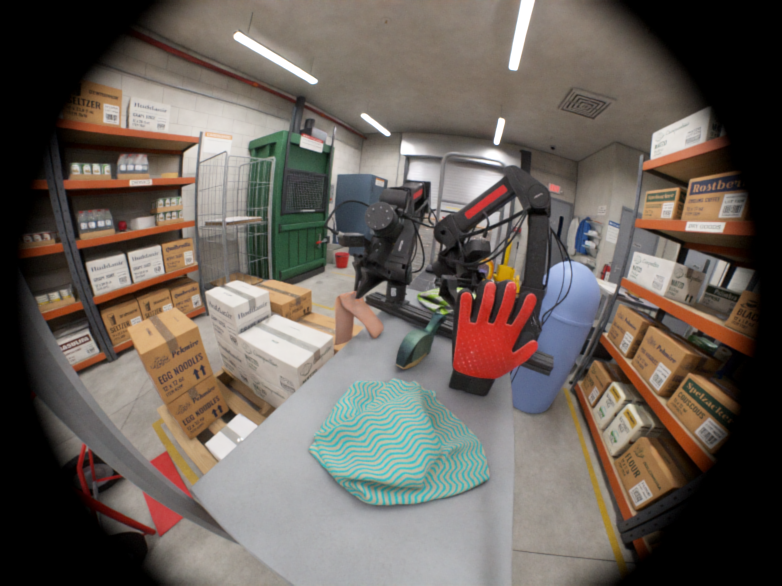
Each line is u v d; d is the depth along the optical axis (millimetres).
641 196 2054
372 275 543
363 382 404
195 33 890
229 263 2791
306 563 115
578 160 3396
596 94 1308
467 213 511
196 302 1885
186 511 121
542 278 435
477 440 301
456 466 256
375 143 5161
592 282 973
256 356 934
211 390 824
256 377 1013
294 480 213
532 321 453
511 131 3363
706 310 542
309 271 3522
